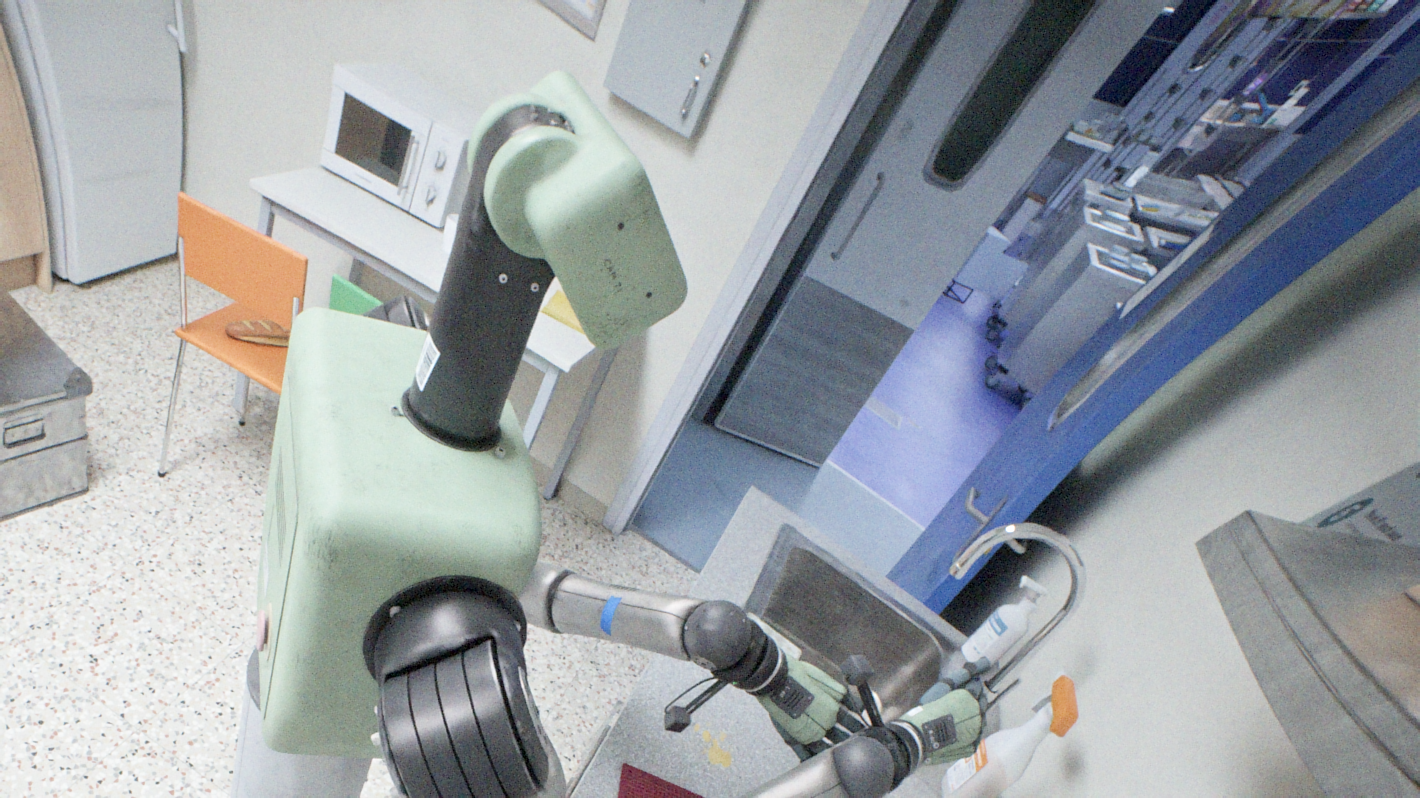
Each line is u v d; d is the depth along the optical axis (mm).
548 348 2092
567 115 452
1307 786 846
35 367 1990
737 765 1164
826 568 1613
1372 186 1254
